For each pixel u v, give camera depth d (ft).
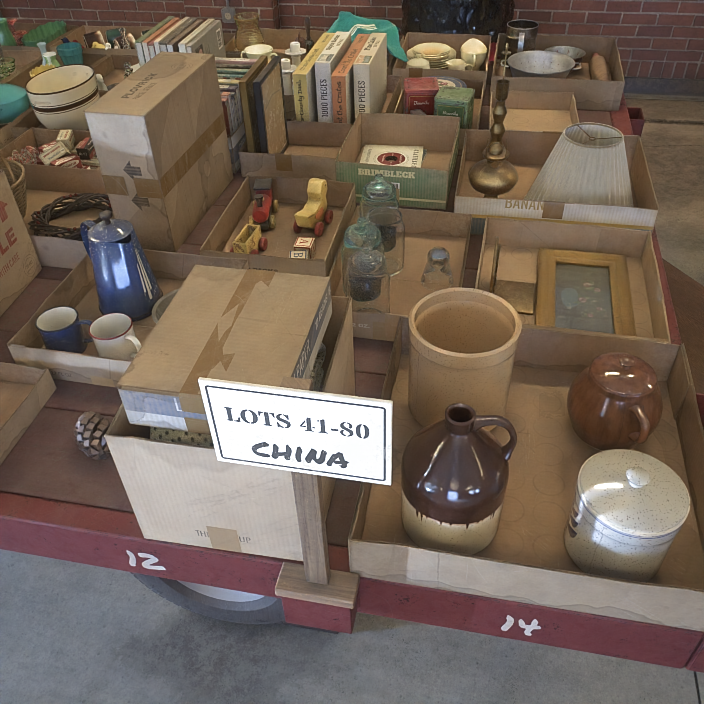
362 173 6.039
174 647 5.874
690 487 3.752
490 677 5.606
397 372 4.523
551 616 3.321
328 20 14.737
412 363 3.964
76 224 6.061
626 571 3.233
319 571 3.289
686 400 3.976
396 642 5.848
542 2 13.700
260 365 3.110
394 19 14.471
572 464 3.912
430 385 3.882
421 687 5.563
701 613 3.079
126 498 3.846
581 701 5.445
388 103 7.885
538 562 3.455
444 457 3.173
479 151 6.673
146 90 5.308
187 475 3.193
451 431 3.154
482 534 3.384
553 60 8.050
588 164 5.485
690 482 3.760
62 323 4.803
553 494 3.763
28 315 5.139
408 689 5.554
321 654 5.790
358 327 4.760
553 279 5.163
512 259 5.470
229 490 3.209
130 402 3.088
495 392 3.885
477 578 3.238
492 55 13.262
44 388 4.390
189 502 3.337
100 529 3.696
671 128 13.267
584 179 5.534
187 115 5.582
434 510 3.244
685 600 3.039
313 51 7.319
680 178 11.771
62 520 3.747
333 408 2.500
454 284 5.221
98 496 3.863
